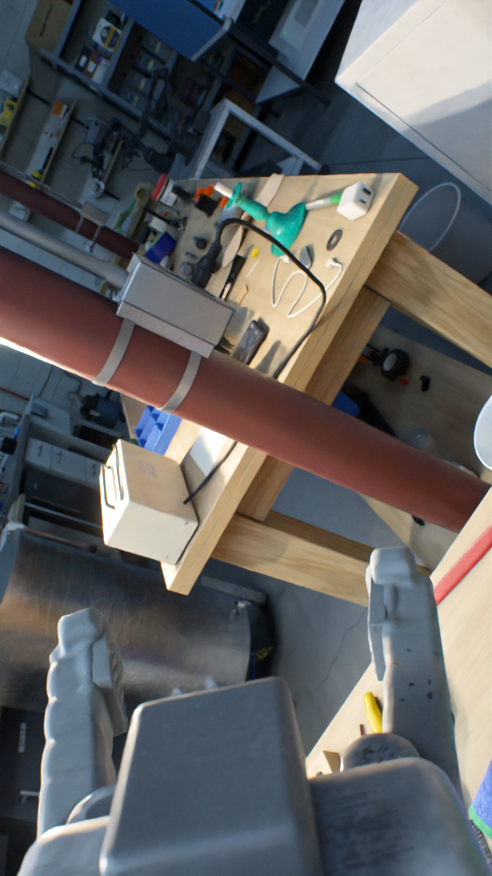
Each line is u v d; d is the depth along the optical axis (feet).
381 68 3.049
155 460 3.450
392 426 5.085
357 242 2.669
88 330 1.940
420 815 0.343
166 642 5.911
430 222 6.572
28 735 6.197
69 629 0.678
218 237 2.065
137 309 2.006
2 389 18.843
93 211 8.489
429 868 0.313
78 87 16.395
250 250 3.982
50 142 16.721
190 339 2.098
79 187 17.364
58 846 0.373
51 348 1.942
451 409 4.535
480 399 4.312
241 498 2.990
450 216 6.495
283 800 0.291
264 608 7.598
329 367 3.058
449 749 0.444
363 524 6.508
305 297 2.937
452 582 1.508
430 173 7.998
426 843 0.326
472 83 2.960
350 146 10.744
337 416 2.418
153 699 5.862
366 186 2.669
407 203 2.626
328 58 13.824
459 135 3.308
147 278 1.969
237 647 6.315
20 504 10.237
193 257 5.284
